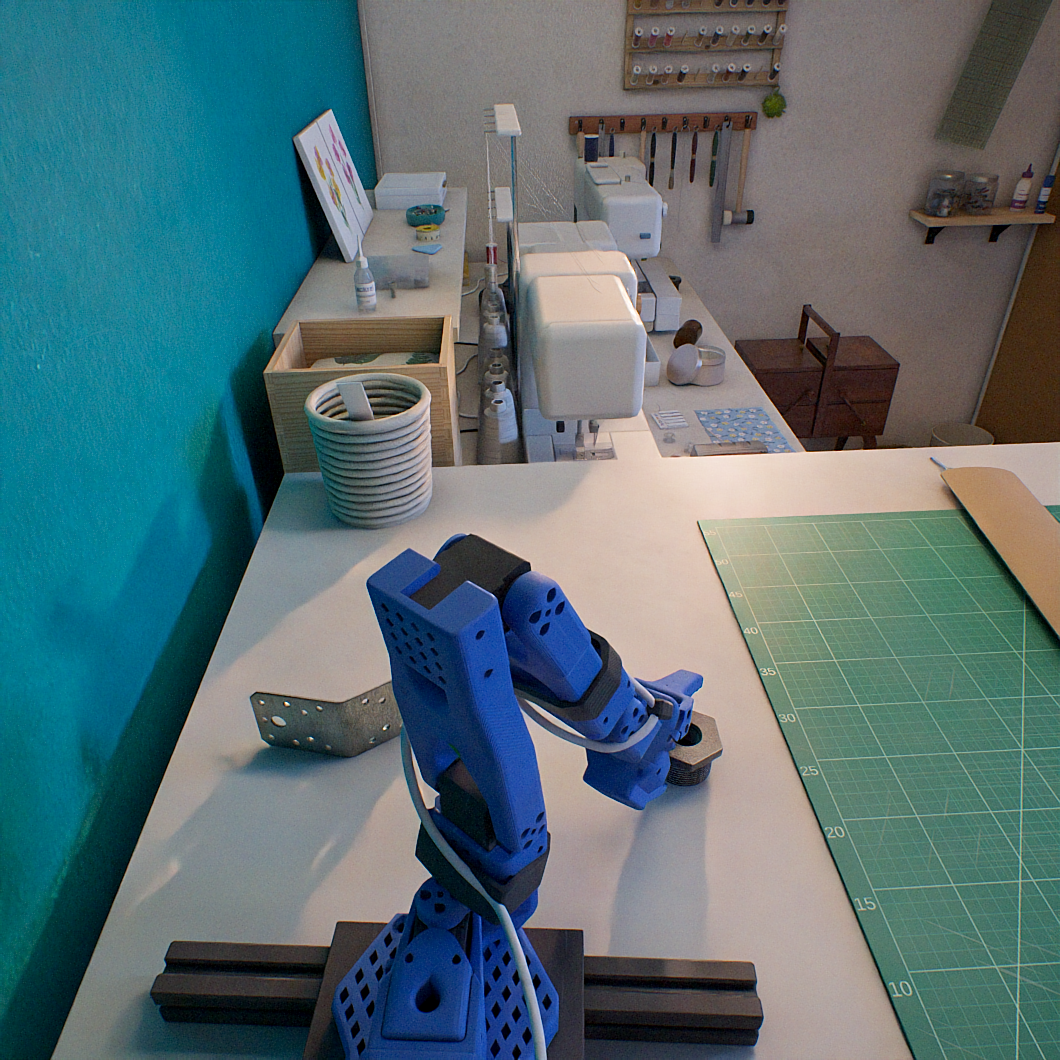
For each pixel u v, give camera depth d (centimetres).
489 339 151.4
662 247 235.7
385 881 51.0
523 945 42.0
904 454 95.4
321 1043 39.9
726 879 50.7
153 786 67.9
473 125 215.4
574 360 102.8
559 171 222.8
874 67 212.7
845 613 71.3
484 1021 36.6
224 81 94.3
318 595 75.1
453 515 86.1
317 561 79.6
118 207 66.0
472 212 227.6
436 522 85.0
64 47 58.6
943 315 251.6
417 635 29.1
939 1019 43.4
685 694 52.2
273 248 112.5
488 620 28.3
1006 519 79.5
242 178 99.6
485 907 36.8
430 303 118.8
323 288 125.5
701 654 67.7
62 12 58.5
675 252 236.7
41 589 52.8
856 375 230.6
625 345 102.0
